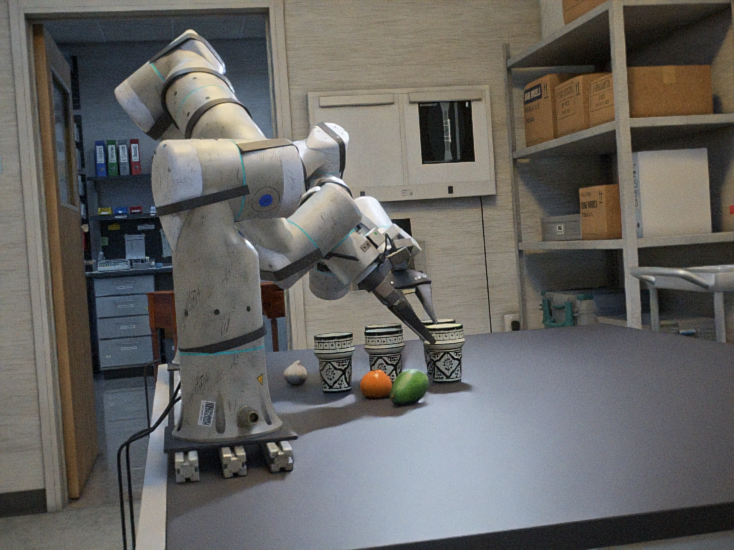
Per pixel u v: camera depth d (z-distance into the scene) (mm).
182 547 1024
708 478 1155
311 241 1877
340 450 1448
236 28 8947
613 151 4368
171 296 7043
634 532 1034
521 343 2654
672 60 3870
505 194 4494
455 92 4351
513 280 4507
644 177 3415
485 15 4464
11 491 4136
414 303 4427
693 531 1047
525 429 1509
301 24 4319
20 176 4123
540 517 1044
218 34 9145
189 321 1409
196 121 1545
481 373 2140
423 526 1040
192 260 1401
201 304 1400
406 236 2237
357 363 2462
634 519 1034
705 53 3627
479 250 4476
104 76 9159
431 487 1199
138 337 8548
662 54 3945
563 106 3933
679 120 3343
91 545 3636
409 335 4425
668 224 3437
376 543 993
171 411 1910
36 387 4147
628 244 3312
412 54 4408
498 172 4486
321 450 1457
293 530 1058
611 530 1029
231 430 1392
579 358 2276
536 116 4231
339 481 1261
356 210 1914
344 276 2006
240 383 1409
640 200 3416
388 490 1199
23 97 4109
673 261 3978
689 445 1329
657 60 3989
